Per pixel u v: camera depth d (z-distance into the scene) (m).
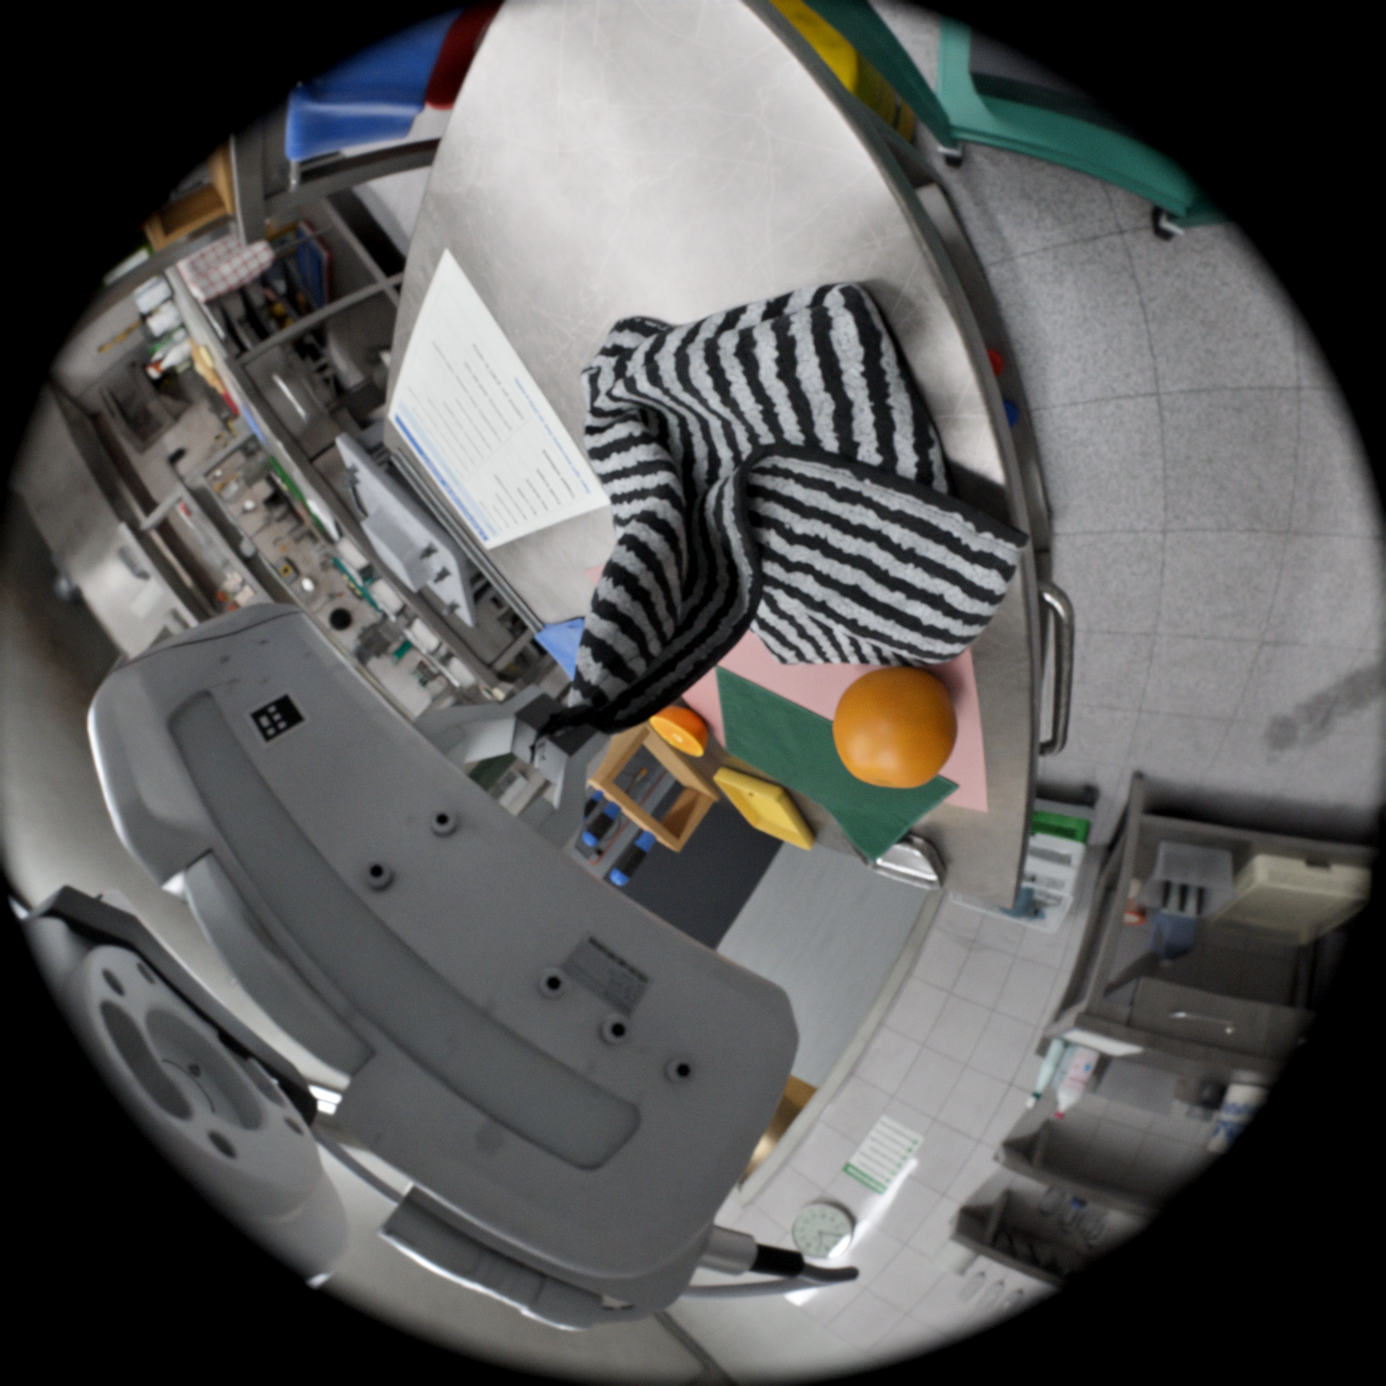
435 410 0.305
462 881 0.074
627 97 0.066
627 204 0.107
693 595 0.215
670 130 0.075
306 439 0.931
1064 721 0.279
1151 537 0.577
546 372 0.209
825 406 0.121
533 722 0.124
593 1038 0.062
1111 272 0.307
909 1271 0.505
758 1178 1.056
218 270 0.485
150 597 0.814
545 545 0.385
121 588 1.199
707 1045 0.067
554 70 0.057
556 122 0.080
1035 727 0.201
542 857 0.086
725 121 0.067
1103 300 0.354
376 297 1.015
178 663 0.065
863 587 0.166
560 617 0.511
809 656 0.263
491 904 0.073
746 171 0.082
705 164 0.084
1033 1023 1.031
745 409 0.137
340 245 0.829
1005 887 0.343
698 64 0.050
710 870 1.178
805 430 0.134
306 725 0.079
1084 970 1.042
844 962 1.106
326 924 0.056
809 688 0.305
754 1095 0.061
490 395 0.251
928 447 0.120
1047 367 0.517
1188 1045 0.377
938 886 0.405
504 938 0.069
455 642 1.350
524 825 0.091
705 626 0.201
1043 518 0.602
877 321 0.098
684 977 0.077
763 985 0.082
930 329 0.099
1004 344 0.436
